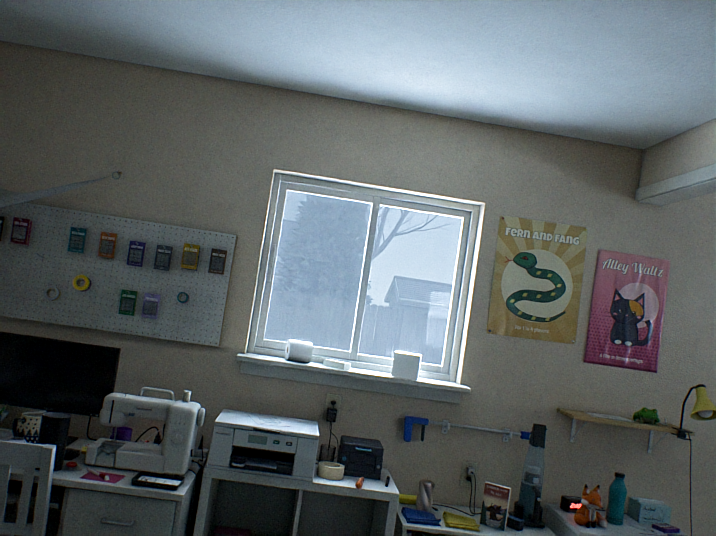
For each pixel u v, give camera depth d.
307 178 3.254
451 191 3.216
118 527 2.428
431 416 3.166
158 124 3.128
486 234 3.220
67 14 2.642
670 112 2.731
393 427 3.151
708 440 3.259
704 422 3.262
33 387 2.868
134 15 2.549
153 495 2.430
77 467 2.537
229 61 2.911
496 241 3.222
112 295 3.059
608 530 2.869
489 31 2.228
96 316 3.050
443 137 3.224
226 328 3.114
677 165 2.956
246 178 3.148
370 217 3.274
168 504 2.444
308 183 3.253
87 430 2.976
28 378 2.868
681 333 3.271
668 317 3.269
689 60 2.221
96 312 3.051
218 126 3.148
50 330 3.056
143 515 2.436
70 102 3.103
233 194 3.140
